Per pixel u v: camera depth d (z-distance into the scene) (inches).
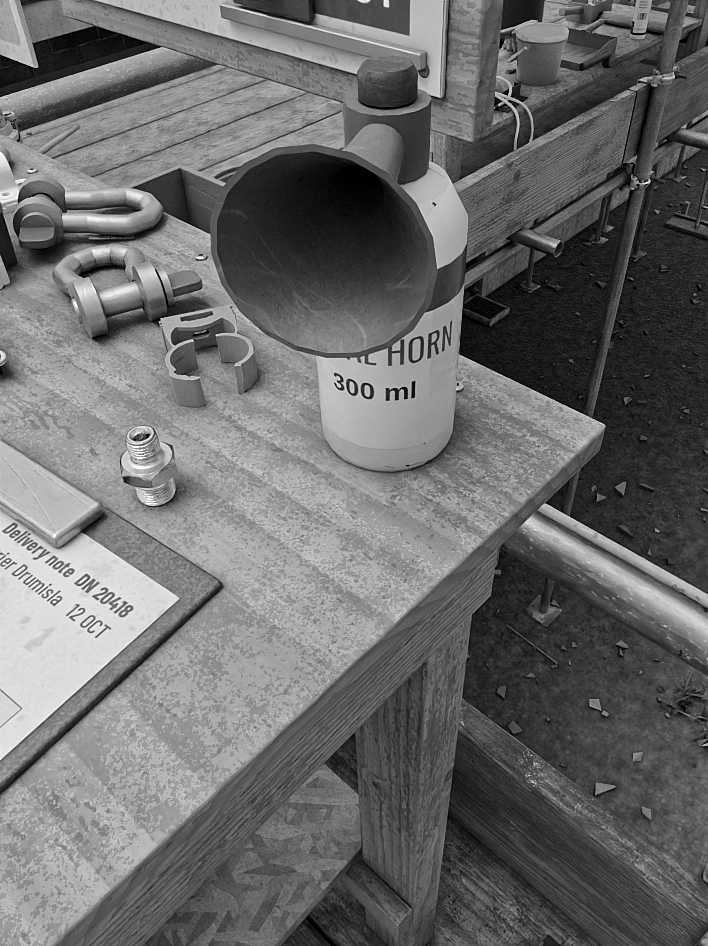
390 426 14.04
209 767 10.86
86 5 23.65
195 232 21.92
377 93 11.02
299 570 13.28
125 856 10.05
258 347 17.91
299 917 30.48
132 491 14.74
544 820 34.35
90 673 11.76
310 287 10.26
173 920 30.51
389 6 16.28
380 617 12.55
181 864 13.46
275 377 17.10
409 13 16.04
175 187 75.29
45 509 13.77
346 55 17.71
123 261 20.21
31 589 12.92
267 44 19.20
